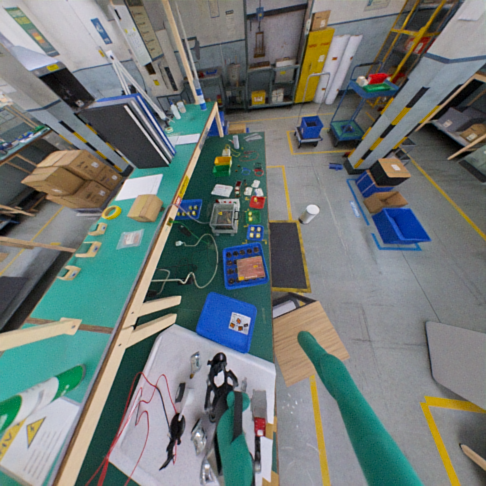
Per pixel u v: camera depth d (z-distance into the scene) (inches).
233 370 21.70
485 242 54.30
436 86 43.60
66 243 78.10
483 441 31.97
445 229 58.72
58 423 12.32
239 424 11.75
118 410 21.61
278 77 118.38
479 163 68.78
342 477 31.66
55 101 66.93
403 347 41.69
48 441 11.81
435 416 34.56
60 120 68.81
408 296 48.11
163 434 19.05
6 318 52.44
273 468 17.40
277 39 108.86
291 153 98.41
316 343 21.06
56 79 115.22
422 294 47.94
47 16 104.20
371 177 66.56
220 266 32.01
